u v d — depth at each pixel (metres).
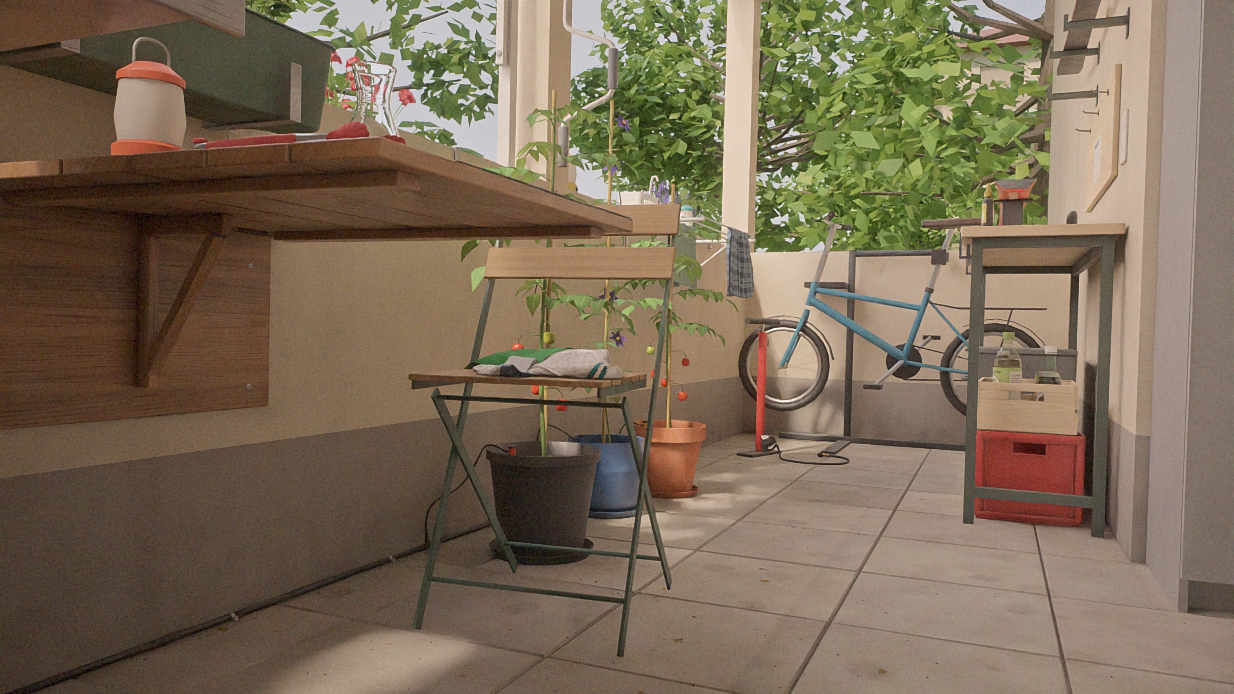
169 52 1.236
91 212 1.301
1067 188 4.576
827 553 2.190
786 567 2.054
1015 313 4.271
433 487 2.160
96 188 1.052
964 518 2.586
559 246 2.741
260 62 1.384
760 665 1.437
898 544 2.307
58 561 1.293
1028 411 2.614
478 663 1.417
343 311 1.842
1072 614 1.746
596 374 1.420
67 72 1.193
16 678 1.242
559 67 2.704
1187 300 1.788
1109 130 2.723
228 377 1.544
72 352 1.281
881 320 4.523
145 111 1.061
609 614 1.678
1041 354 3.008
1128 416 2.284
